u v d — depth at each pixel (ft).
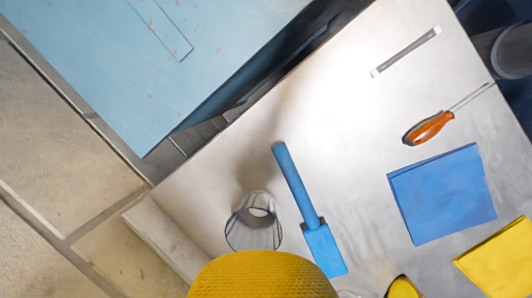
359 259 1.402
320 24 2.047
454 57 1.079
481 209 1.240
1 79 1.238
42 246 0.940
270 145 1.255
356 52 1.104
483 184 1.206
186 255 1.331
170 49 1.021
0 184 0.960
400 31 1.068
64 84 1.585
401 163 1.229
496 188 1.227
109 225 1.216
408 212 1.273
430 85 1.118
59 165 1.200
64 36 1.049
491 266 1.326
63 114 1.418
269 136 1.242
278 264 0.575
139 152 1.172
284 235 1.396
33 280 0.857
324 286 0.475
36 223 0.977
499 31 2.151
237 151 1.278
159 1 0.983
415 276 1.404
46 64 1.567
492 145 1.171
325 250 1.266
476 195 1.223
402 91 1.135
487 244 1.286
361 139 1.211
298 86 1.164
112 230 1.212
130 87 1.088
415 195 1.245
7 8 1.035
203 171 1.324
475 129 1.156
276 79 3.928
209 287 0.465
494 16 2.796
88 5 1.007
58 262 0.950
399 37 1.074
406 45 1.081
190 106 1.091
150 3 0.978
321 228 1.235
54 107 1.397
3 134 1.079
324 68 1.133
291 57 3.362
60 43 1.059
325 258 1.280
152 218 1.300
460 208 1.243
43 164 1.139
